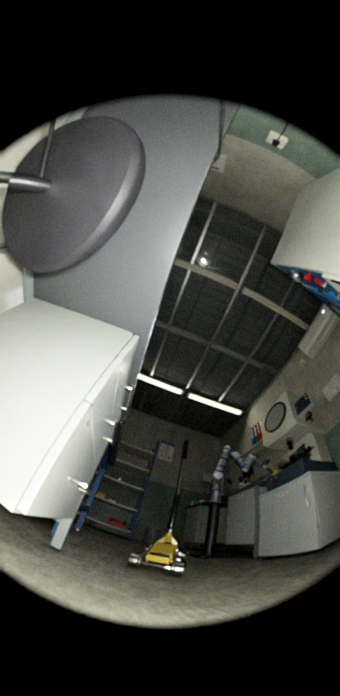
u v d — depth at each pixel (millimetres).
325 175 216
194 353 5466
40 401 272
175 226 371
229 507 1396
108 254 442
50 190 137
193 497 2506
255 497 1159
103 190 143
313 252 426
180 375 6048
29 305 511
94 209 160
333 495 581
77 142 83
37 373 316
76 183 134
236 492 1424
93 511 1841
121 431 1055
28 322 435
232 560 675
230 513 1315
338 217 248
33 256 206
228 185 924
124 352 481
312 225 417
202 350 5352
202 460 3207
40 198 143
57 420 260
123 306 530
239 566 464
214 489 1614
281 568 255
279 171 433
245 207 1256
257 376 5480
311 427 1222
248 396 5986
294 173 373
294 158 254
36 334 408
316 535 365
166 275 453
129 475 2560
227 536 1096
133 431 3312
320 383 1600
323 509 502
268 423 1614
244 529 989
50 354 374
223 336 4957
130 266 455
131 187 146
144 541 1541
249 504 1168
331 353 1528
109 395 454
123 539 1315
